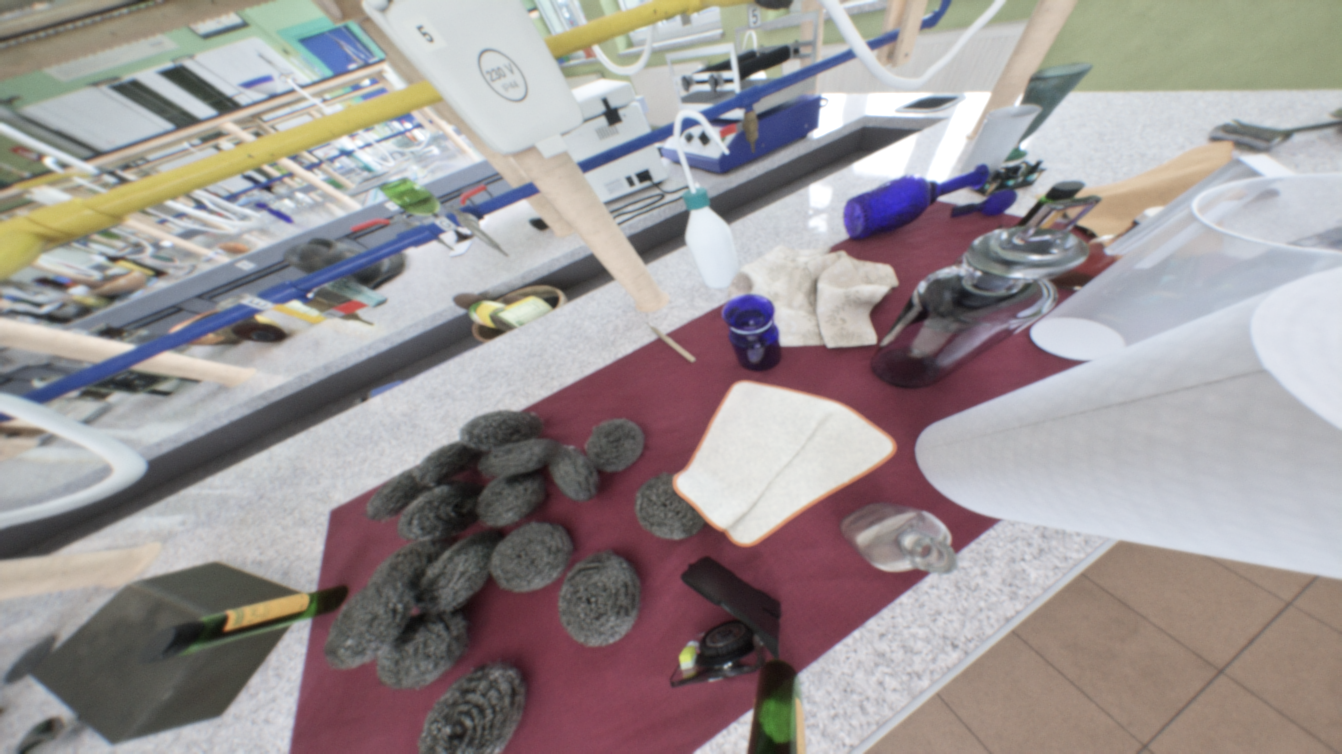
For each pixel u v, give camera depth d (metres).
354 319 0.489
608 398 0.394
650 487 0.274
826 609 0.222
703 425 0.339
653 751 0.198
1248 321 0.081
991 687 0.689
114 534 0.442
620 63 3.617
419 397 0.483
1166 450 0.093
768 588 0.237
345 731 0.240
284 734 0.248
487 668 0.229
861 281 0.393
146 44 3.355
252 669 0.281
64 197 1.350
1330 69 0.959
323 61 3.991
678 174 0.845
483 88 0.182
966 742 0.651
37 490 0.562
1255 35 1.002
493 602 0.274
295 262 0.734
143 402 0.695
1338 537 0.072
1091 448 0.115
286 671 0.278
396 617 0.223
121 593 0.313
